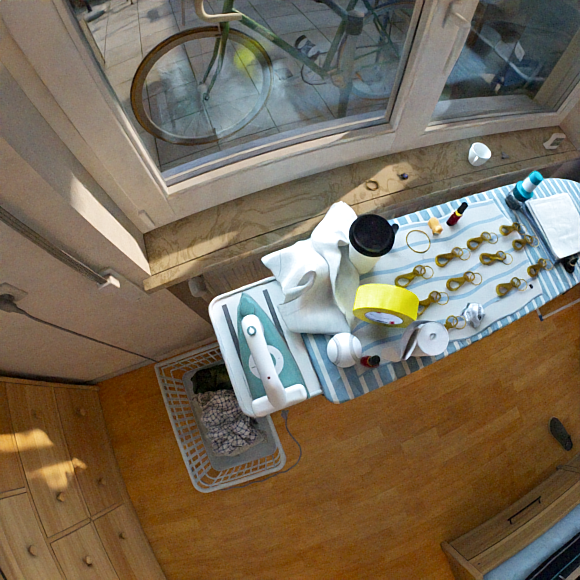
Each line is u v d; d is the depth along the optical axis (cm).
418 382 152.1
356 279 70.3
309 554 128.4
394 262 74.7
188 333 134.3
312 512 134.8
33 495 75.0
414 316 60.0
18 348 79.7
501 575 85.3
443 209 79.1
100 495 110.9
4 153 29.0
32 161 34.0
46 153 38.2
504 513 125.3
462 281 72.6
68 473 98.5
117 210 65.8
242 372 69.5
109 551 95.7
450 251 75.7
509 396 149.1
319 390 68.1
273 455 142.6
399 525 132.1
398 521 132.8
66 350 97.6
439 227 73.6
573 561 68.9
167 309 101.2
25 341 77.9
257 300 74.0
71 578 68.1
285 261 71.9
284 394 56.0
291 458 142.3
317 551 128.9
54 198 40.9
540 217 77.3
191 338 143.1
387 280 73.4
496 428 144.6
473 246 76.2
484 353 155.8
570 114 88.2
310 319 68.4
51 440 97.7
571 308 162.7
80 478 104.1
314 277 66.0
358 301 62.5
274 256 72.9
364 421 147.1
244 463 136.8
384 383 67.2
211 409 131.4
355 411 148.5
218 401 132.3
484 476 137.7
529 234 77.7
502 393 149.7
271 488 138.1
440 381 152.1
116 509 116.3
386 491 137.4
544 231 75.8
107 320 90.0
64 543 75.9
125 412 146.8
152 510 133.0
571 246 75.0
